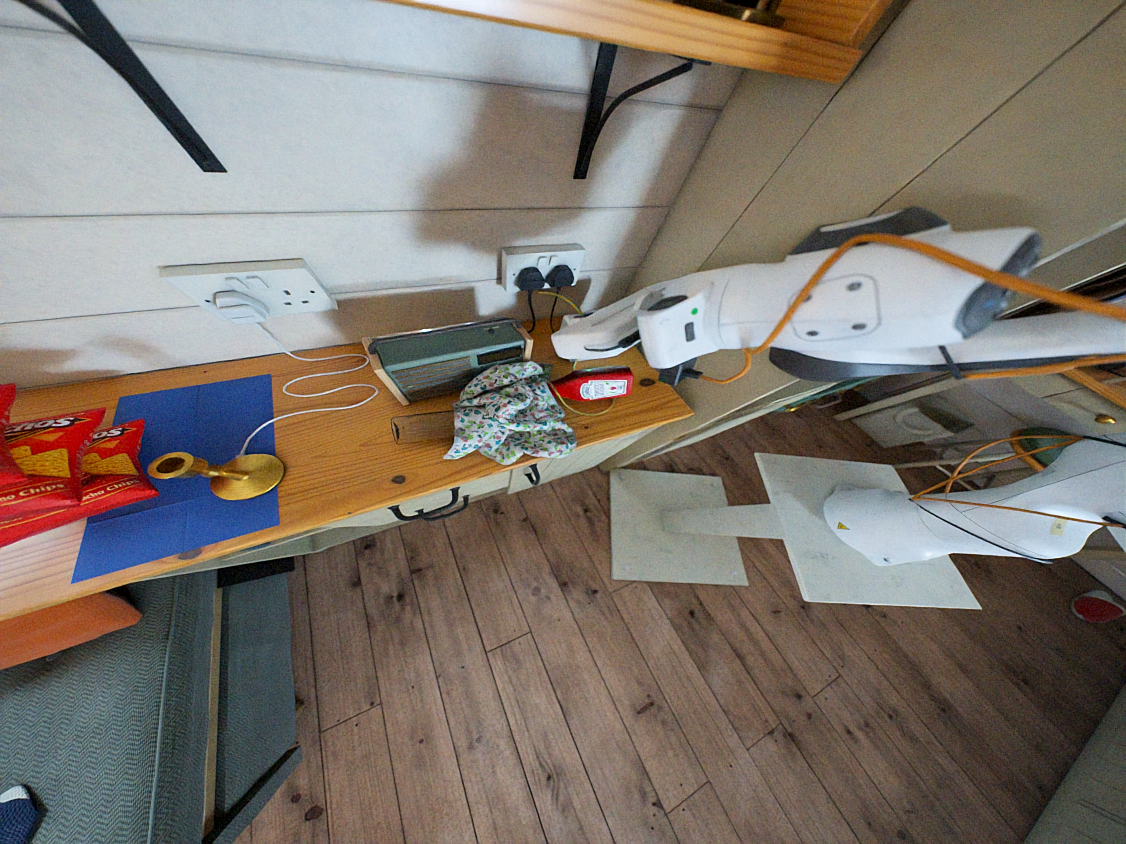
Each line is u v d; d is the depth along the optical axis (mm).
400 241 427
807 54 236
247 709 647
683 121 401
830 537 558
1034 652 1126
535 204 442
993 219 254
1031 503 370
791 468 637
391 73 279
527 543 1104
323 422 485
